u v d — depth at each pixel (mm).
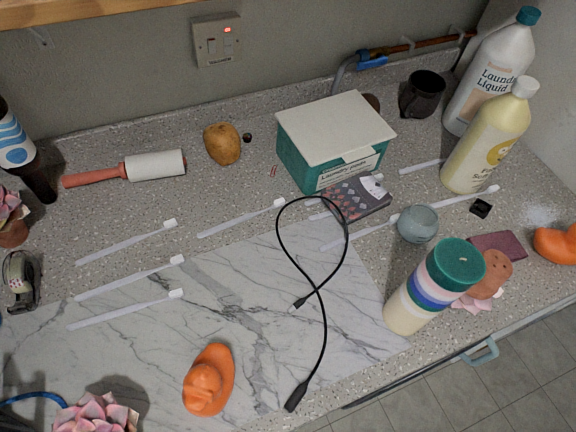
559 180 828
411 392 1416
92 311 607
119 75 688
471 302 615
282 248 687
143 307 610
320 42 806
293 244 697
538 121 844
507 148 674
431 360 600
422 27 887
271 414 544
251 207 739
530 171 837
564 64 760
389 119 902
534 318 1016
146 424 526
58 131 729
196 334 597
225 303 628
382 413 1371
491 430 1363
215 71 761
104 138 760
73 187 738
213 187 759
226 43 692
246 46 744
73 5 332
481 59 750
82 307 610
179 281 644
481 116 661
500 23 859
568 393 1449
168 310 615
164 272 651
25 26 331
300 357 588
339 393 565
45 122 704
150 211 719
